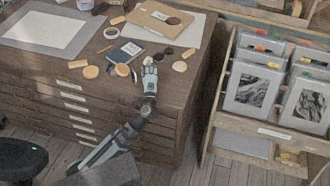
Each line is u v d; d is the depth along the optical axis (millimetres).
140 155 1931
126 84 1544
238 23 2276
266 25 2238
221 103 1955
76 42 1719
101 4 1973
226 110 1902
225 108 1896
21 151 929
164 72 1643
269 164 2081
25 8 1886
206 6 2202
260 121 1889
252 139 2187
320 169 1867
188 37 1884
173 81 1603
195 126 2435
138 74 1607
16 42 1655
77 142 2068
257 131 1747
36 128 2065
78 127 1904
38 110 1875
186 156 2230
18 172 872
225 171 2182
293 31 2220
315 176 1921
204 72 2362
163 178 2084
